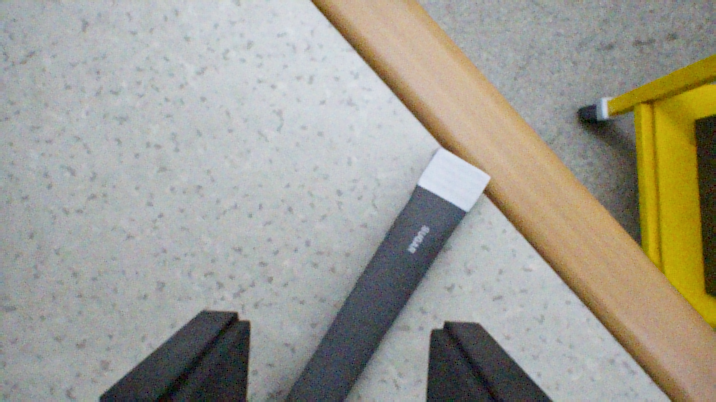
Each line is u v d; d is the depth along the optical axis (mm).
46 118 121
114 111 121
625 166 1029
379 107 122
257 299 120
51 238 120
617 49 1034
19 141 120
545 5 1034
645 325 121
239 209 121
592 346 121
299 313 120
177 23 122
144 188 121
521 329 121
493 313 121
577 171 1028
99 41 121
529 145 122
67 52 121
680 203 807
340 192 121
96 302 120
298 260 121
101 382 120
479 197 122
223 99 121
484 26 1032
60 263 120
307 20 122
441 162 116
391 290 114
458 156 123
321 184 121
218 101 121
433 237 115
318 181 121
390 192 121
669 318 122
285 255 121
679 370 121
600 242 122
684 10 1037
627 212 1027
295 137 121
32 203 120
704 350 121
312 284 121
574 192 122
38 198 120
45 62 121
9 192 120
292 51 122
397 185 121
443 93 122
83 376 120
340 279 121
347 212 121
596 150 1029
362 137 122
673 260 805
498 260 121
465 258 121
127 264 120
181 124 121
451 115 122
